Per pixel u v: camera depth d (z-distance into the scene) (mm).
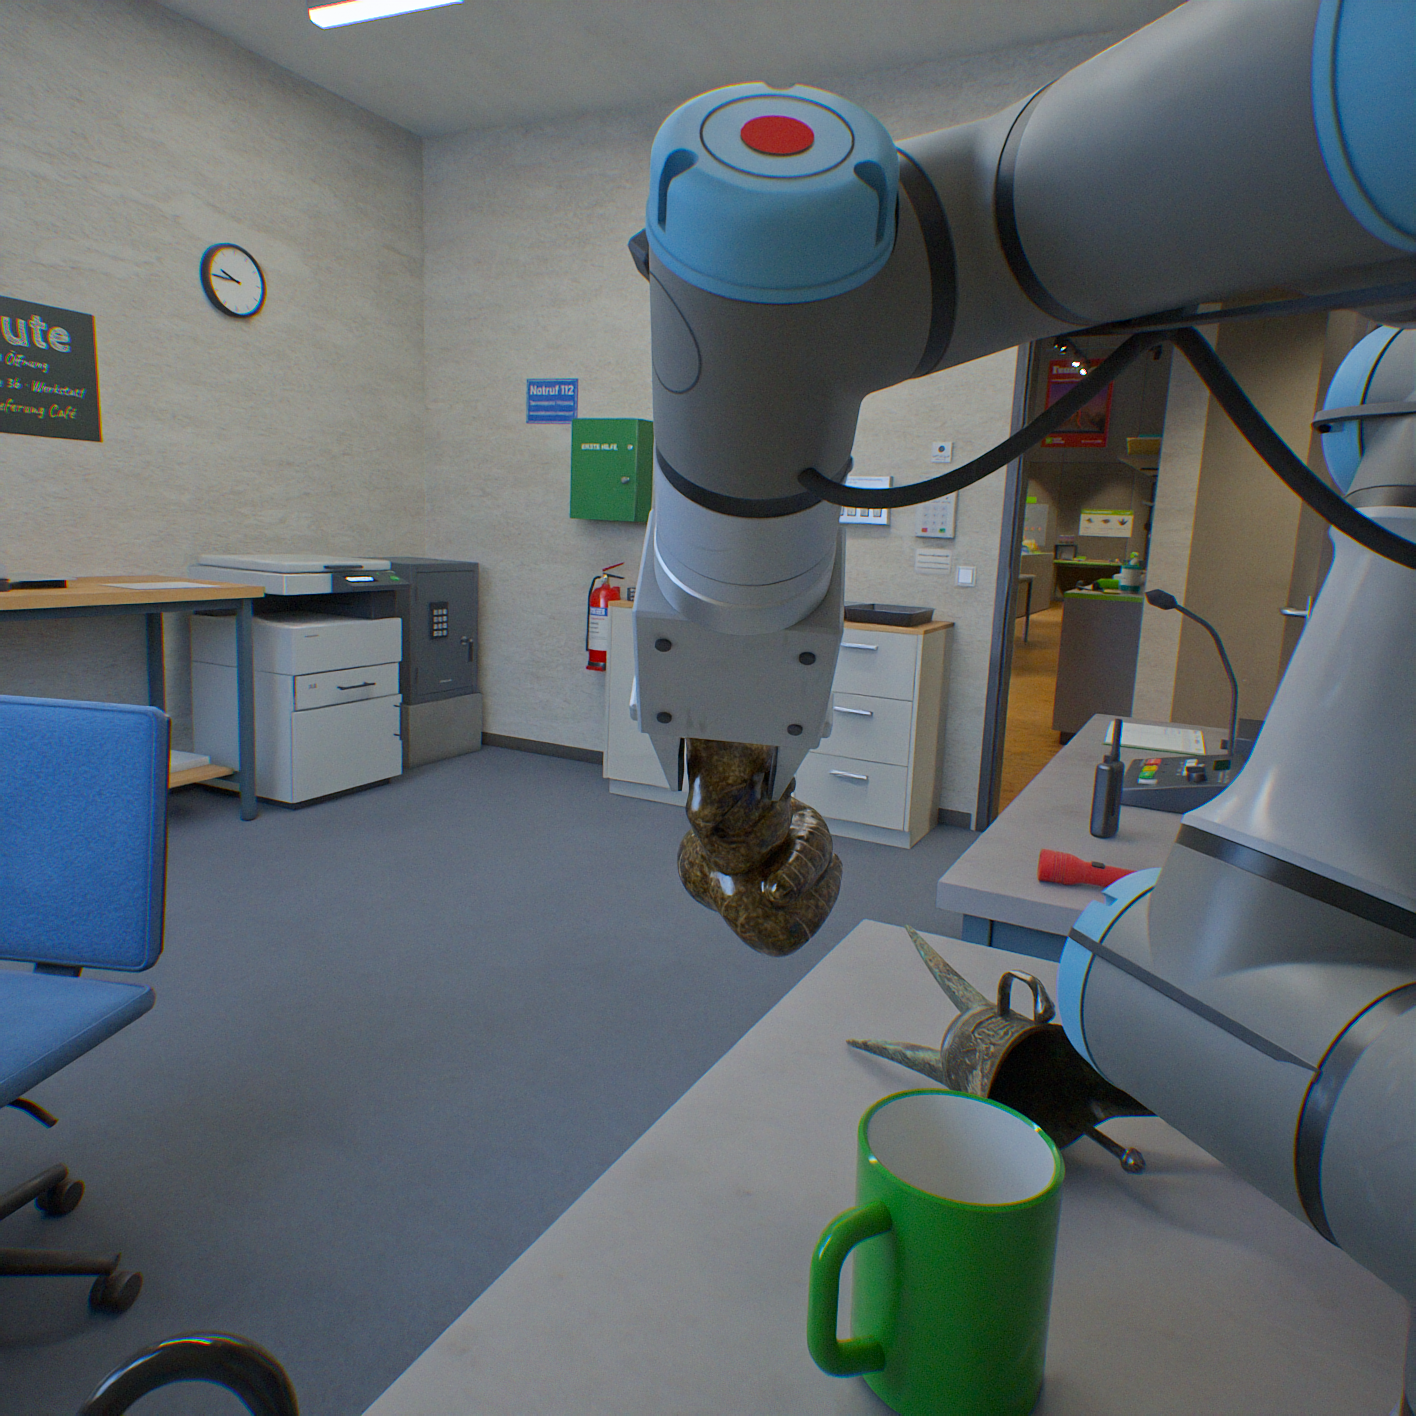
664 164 251
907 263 273
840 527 395
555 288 5015
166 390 4200
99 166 3902
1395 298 217
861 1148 427
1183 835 398
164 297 4157
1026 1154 452
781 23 3879
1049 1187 407
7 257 3663
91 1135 2086
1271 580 5405
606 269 4880
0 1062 1468
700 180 245
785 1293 480
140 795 1700
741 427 289
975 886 1443
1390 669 365
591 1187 547
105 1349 1587
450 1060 2395
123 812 1702
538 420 5140
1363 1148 304
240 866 3577
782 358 270
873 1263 420
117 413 4038
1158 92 224
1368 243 207
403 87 4659
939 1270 400
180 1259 1765
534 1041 2493
